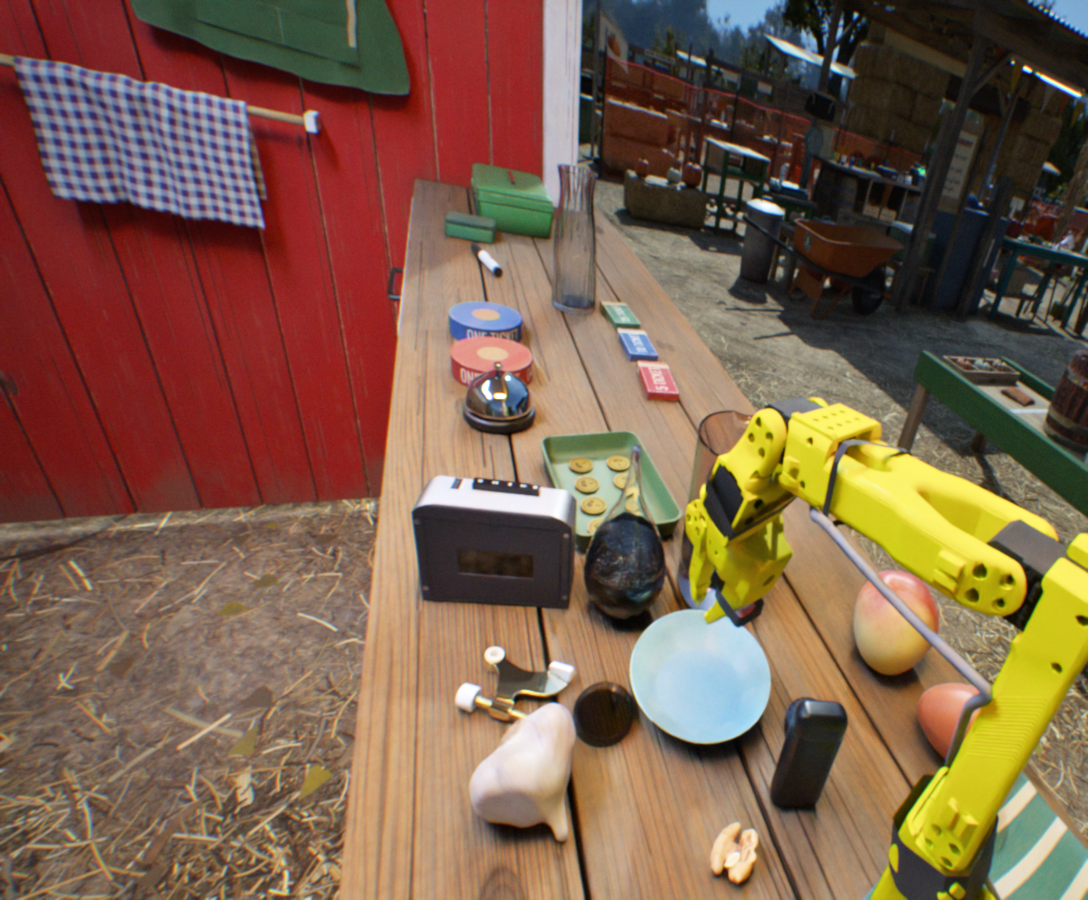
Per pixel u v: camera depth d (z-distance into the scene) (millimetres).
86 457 1413
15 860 961
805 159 7082
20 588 1322
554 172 1544
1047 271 7118
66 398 1342
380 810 330
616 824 357
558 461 640
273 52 1194
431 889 307
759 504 319
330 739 1238
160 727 1172
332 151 1348
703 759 406
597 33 7770
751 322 4299
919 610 488
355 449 1699
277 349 1488
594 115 8231
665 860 348
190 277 1340
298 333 1492
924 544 229
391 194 1440
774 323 4427
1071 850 423
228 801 1103
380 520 506
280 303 1444
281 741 1210
